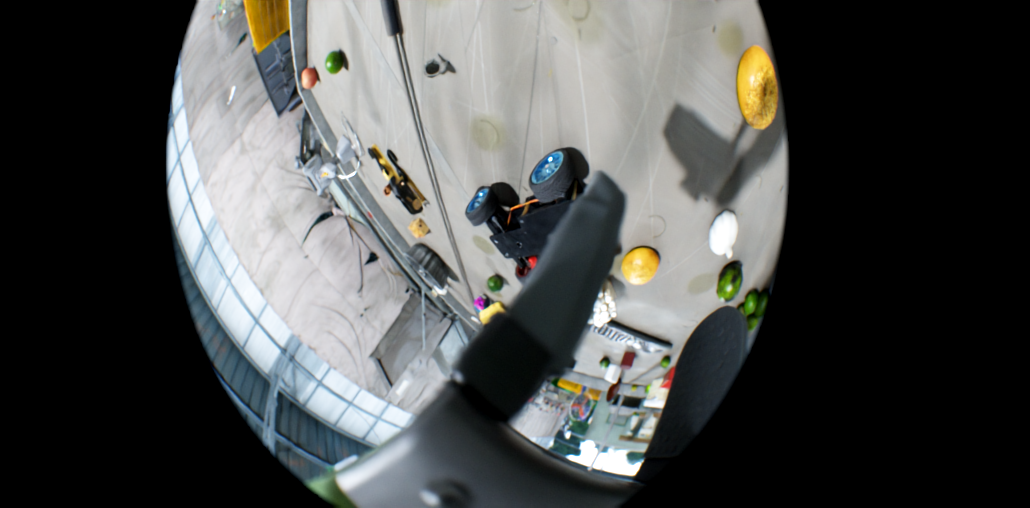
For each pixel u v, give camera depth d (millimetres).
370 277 3031
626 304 378
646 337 381
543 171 276
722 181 131
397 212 1004
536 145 304
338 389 2218
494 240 397
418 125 453
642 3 126
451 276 1115
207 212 1124
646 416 909
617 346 536
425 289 2192
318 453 947
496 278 662
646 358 478
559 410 4007
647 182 219
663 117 167
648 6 123
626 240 289
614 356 609
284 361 1630
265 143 2055
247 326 1329
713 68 98
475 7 233
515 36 230
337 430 1776
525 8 202
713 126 122
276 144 2203
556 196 246
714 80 102
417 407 2977
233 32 1350
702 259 191
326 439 1391
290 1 378
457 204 556
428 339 2077
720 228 133
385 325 3038
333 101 746
